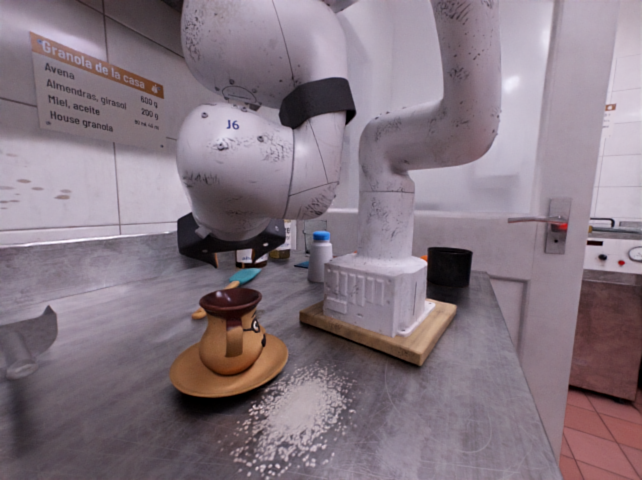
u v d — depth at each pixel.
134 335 0.341
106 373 0.266
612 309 1.423
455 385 0.258
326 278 0.367
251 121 0.182
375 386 0.253
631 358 1.408
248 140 0.175
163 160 0.626
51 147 0.458
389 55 0.901
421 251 0.893
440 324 0.353
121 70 0.538
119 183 0.550
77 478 0.166
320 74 0.190
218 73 0.190
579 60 0.669
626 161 1.718
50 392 0.239
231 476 0.168
